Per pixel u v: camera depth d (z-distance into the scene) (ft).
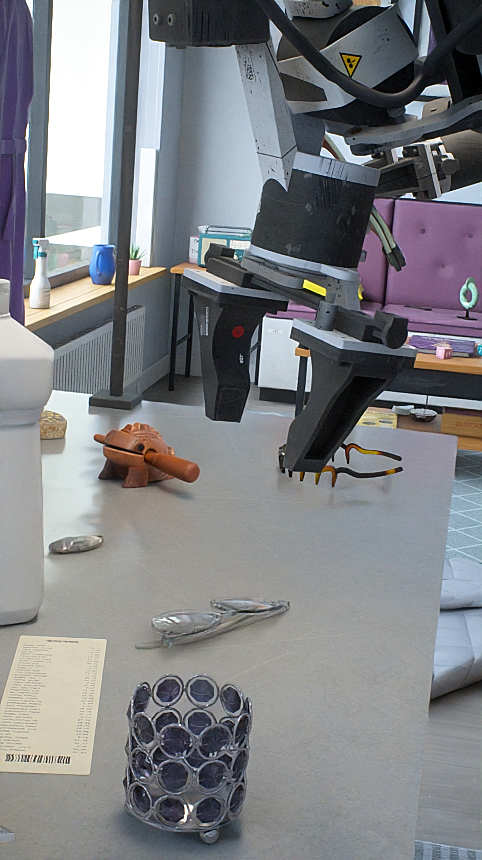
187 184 19.671
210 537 3.981
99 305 16.133
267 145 2.022
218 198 19.632
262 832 2.339
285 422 5.613
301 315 18.238
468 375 14.700
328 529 4.149
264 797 2.462
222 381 2.270
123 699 2.831
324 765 2.603
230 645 3.168
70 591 3.446
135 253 17.556
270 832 2.341
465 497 14.416
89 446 4.962
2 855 2.207
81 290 15.686
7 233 9.960
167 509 4.234
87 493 4.346
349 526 4.197
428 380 14.795
